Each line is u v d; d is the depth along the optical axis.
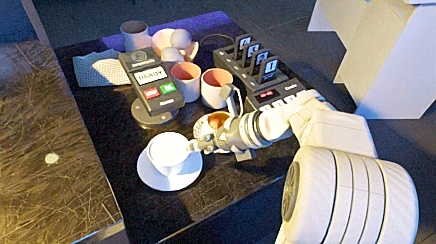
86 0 2.762
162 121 0.739
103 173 0.483
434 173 1.622
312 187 0.190
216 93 0.745
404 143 1.756
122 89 0.830
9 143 0.515
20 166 0.485
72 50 0.942
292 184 0.217
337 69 2.219
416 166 1.647
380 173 0.196
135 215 0.584
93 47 0.959
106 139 0.708
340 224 0.187
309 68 2.215
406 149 1.726
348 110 1.925
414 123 1.870
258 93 0.778
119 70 0.844
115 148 0.691
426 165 1.655
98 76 0.815
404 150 1.720
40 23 0.667
